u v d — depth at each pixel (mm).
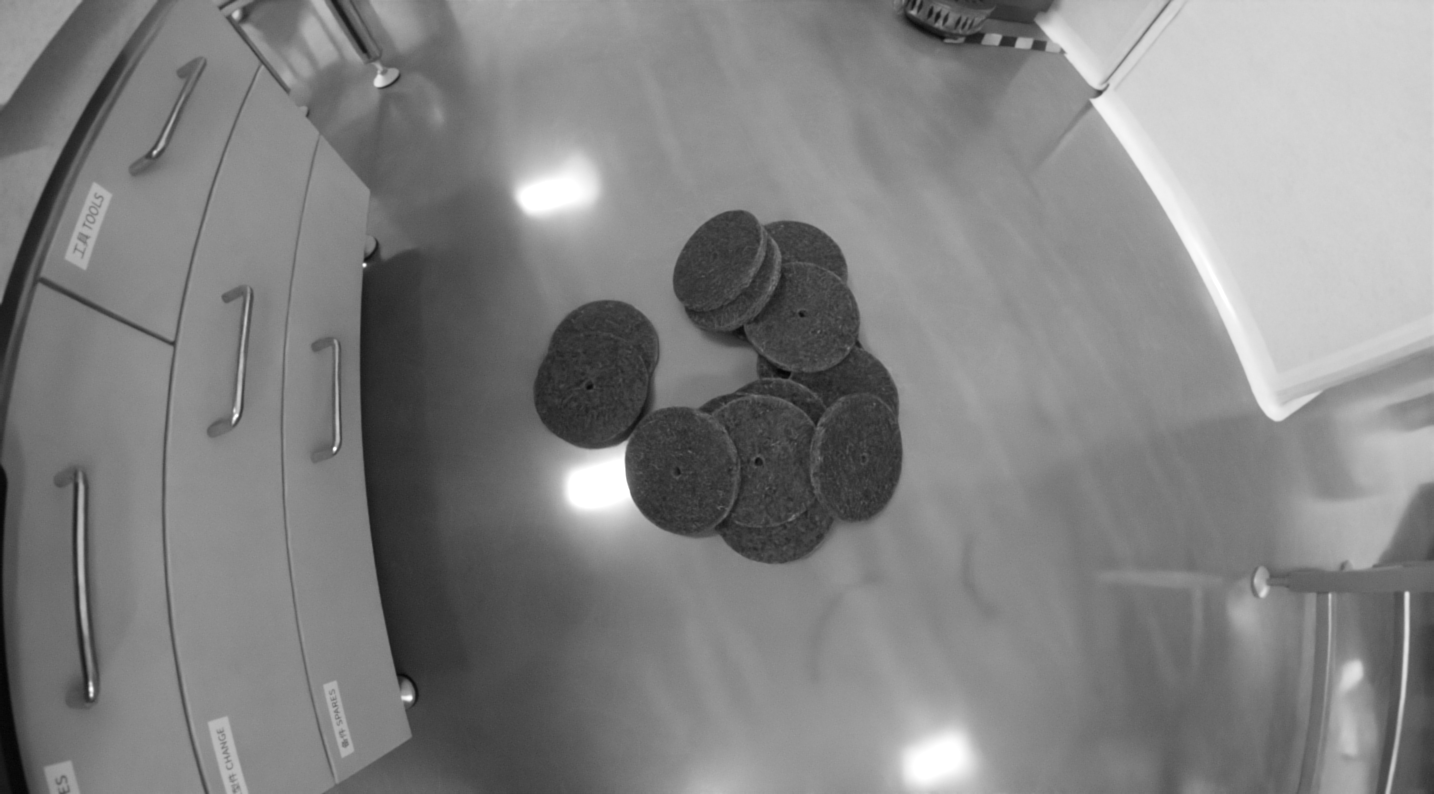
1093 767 487
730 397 538
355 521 422
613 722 484
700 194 669
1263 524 595
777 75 754
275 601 285
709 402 540
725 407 512
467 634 496
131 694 138
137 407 192
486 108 702
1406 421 716
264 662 253
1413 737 466
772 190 679
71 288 141
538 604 513
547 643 502
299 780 236
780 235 601
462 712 471
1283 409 660
